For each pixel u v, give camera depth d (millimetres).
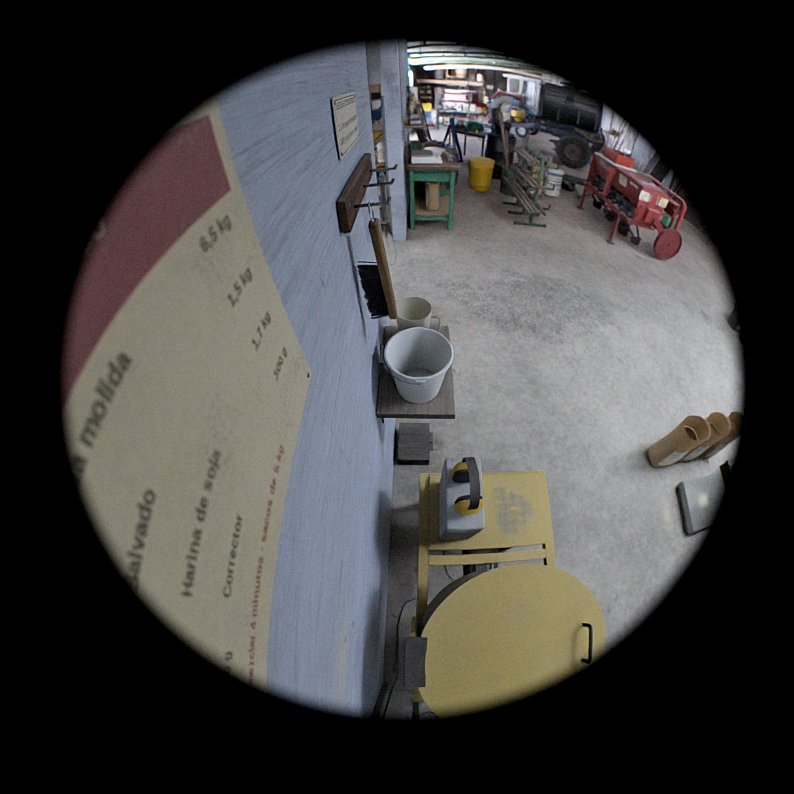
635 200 2929
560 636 589
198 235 165
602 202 3680
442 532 982
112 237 95
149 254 124
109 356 105
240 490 226
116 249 100
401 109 2273
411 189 3191
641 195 2724
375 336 1078
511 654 578
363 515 831
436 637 636
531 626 620
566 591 672
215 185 170
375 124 2875
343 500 604
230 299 214
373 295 749
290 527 333
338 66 396
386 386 1151
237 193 200
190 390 171
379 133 3143
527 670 540
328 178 450
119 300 108
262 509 260
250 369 251
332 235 505
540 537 1077
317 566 417
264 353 276
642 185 2630
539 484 1210
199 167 147
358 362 776
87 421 90
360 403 808
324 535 465
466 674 558
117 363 110
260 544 247
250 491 242
